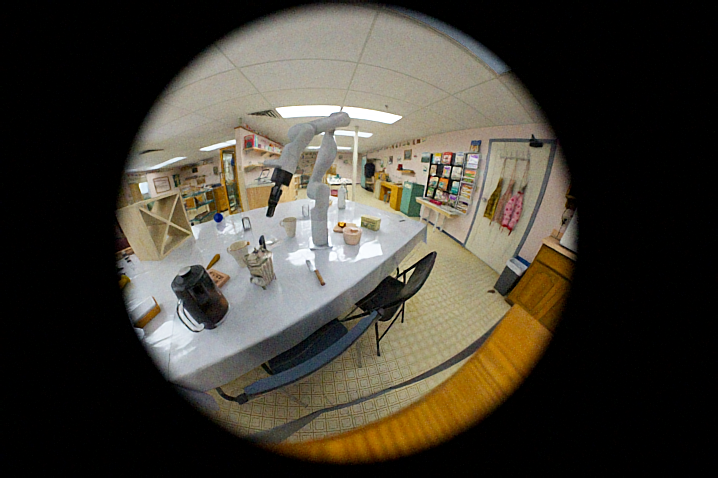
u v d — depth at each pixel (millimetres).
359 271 614
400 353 793
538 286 619
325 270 611
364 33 443
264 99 1341
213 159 4783
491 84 534
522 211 1073
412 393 511
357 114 2240
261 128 2629
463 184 2114
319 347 508
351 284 542
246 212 1332
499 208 1430
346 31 432
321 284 513
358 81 1119
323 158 617
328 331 587
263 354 314
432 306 1168
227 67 546
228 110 1332
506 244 1347
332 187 3388
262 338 303
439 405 61
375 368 705
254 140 2082
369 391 559
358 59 740
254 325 334
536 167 775
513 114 725
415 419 55
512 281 975
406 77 910
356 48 602
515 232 1200
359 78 1056
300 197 5388
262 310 390
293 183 4217
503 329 111
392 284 886
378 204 4728
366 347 860
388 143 4854
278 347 353
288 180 444
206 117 1267
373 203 4815
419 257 1965
